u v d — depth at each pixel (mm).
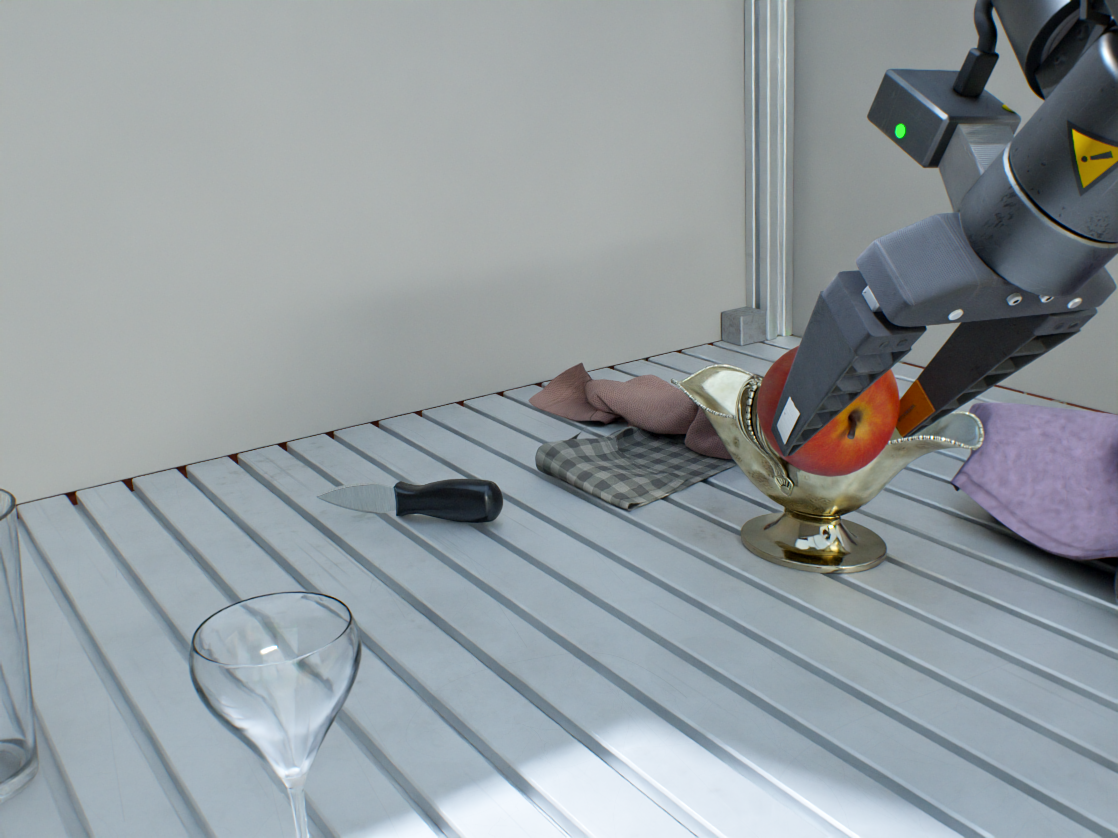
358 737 656
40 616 799
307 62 1055
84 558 888
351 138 1093
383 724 649
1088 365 1087
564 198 1237
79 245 984
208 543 903
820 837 540
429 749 624
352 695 680
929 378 553
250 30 1021
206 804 588
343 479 1020
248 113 1036
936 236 444
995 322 514
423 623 760
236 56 1020
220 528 930
